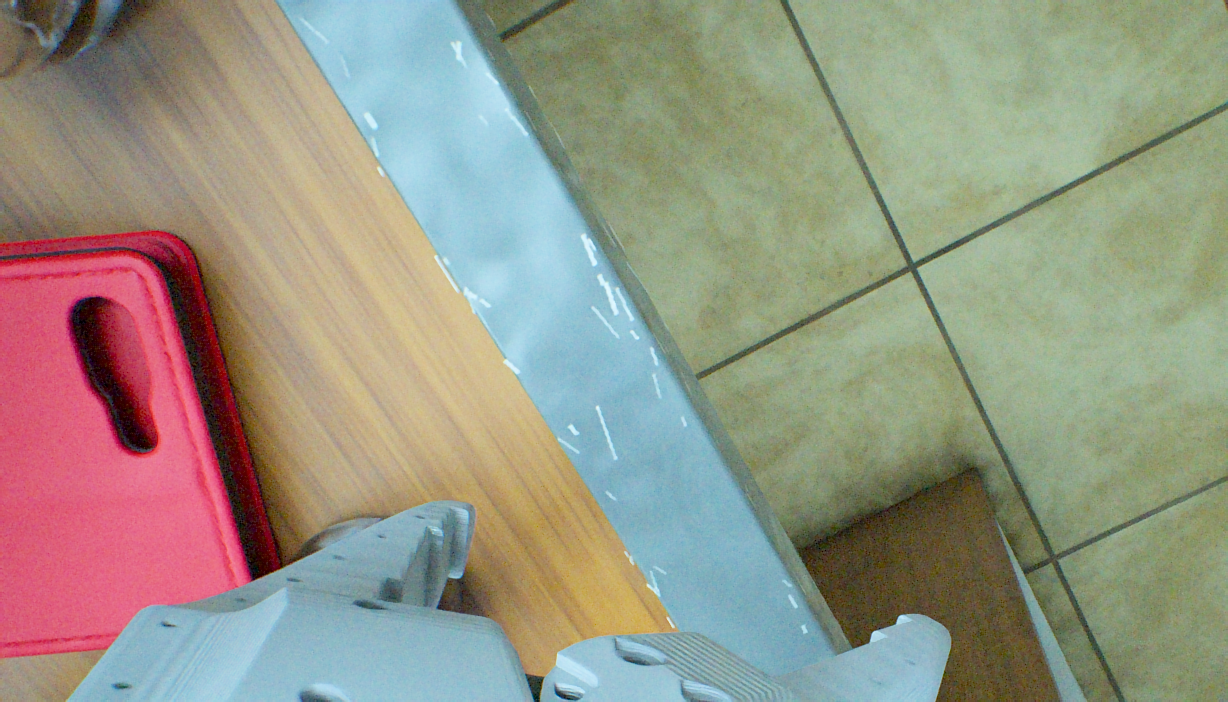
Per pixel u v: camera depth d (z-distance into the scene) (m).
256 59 0.275
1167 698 1.387
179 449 0.290
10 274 0.272
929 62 1.108
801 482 1.265
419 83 0.277
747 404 1.229
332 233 0.290
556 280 0.296
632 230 1.157
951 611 1.071
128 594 0.304
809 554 1.274
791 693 0.159
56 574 0.301
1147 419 1.253
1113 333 1.216
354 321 0.299
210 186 0.285
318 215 0.289
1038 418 1.248
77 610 0.305
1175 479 1.281
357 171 0.285
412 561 0.193
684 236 1.161
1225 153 1.151
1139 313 1.209
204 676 0.140
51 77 0.274
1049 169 1.150
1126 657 1.364
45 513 0.295
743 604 0.333
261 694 0.131
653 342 0.304
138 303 0.276
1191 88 1.127
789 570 0.331
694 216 1.154
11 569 0.300
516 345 0.302
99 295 0.275
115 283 0.274
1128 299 1.203
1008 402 1.240
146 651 0.147
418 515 0.207
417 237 0.292
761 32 1.092
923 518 1.224
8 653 0.309
